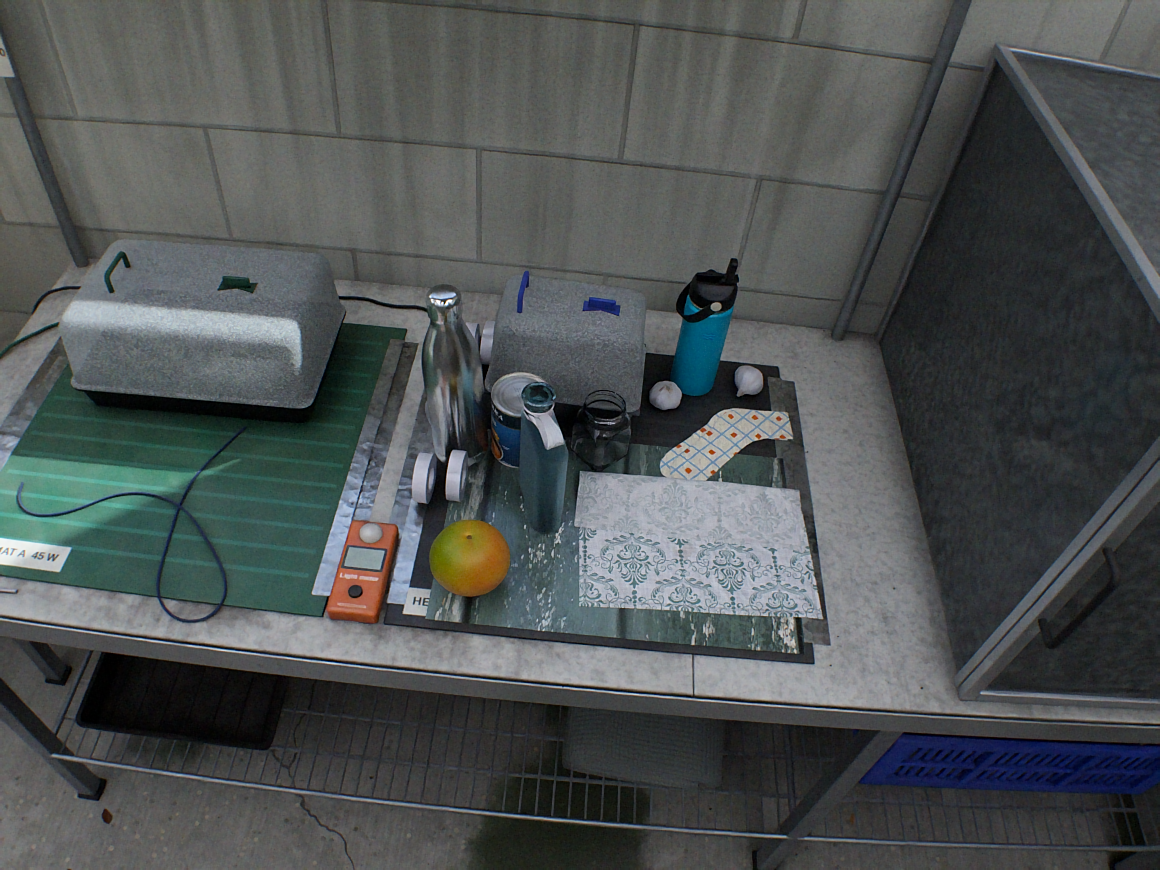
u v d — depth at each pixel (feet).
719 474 4.276
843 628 3.760
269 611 3.589
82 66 4.159
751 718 3.584
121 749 5.767
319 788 5.739
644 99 4.172
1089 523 2.769
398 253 4.961
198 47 4.072
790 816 4.995
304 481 4.045
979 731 3.589
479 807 5.754
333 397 4.419
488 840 5.611
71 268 4.971
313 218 4.809
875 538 4.106
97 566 3.636
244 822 5.533
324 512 3.937
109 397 4.165
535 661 3.543
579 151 4.408
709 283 4.163
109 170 4.624
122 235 4.959
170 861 5.311
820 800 4.521
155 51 4.092
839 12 3.783
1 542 3.665
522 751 6.046
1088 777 5.136
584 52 4.012
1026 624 3.094
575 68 4.074
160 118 4.373
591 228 4.756
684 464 4.282
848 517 4.180
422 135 4.388
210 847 5.400
